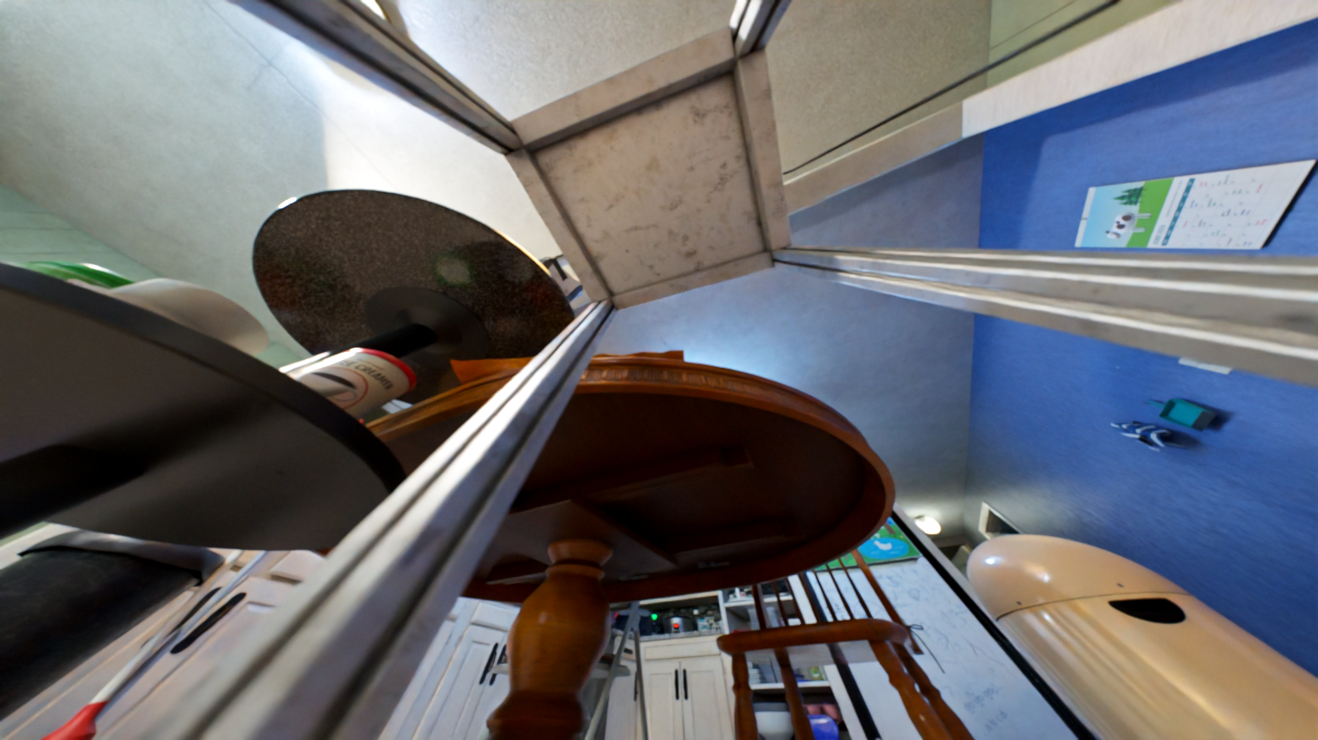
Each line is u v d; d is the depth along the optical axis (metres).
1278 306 0.100
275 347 1.957
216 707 0.077
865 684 1.727
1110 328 0.142
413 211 0.600
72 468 0.284
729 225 0.539
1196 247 0.939
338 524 0.405
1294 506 1.060
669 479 0.641
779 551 1.034
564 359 0.294
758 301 1.792
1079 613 0.554
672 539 0.943
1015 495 2.453
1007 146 1.245
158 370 0.235
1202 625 0.497
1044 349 1.571
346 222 0.613
